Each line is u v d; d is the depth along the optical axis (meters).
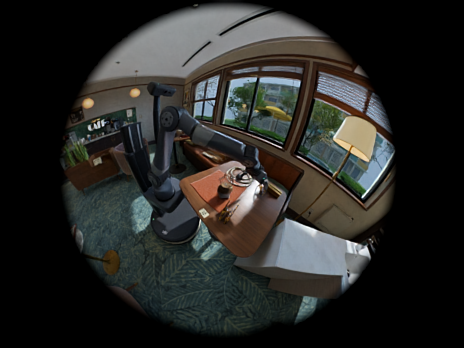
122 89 0.859
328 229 0.645
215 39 0.484
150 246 0.552
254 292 0.344
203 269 0.540
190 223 0.755
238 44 0.588
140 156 0.412
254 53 0.642
